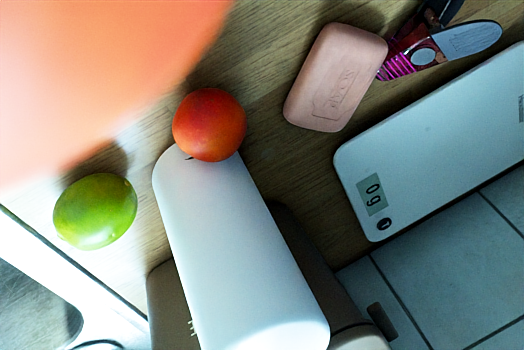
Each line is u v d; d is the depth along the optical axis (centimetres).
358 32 39.7
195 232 35.4
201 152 37.5
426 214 59.0
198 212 36.4
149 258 50.4
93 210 37.9
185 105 37.4
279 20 39.0
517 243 56.5
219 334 30.1
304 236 47.2
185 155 40.8
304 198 52.8
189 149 37.8
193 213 36.5
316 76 40.4
